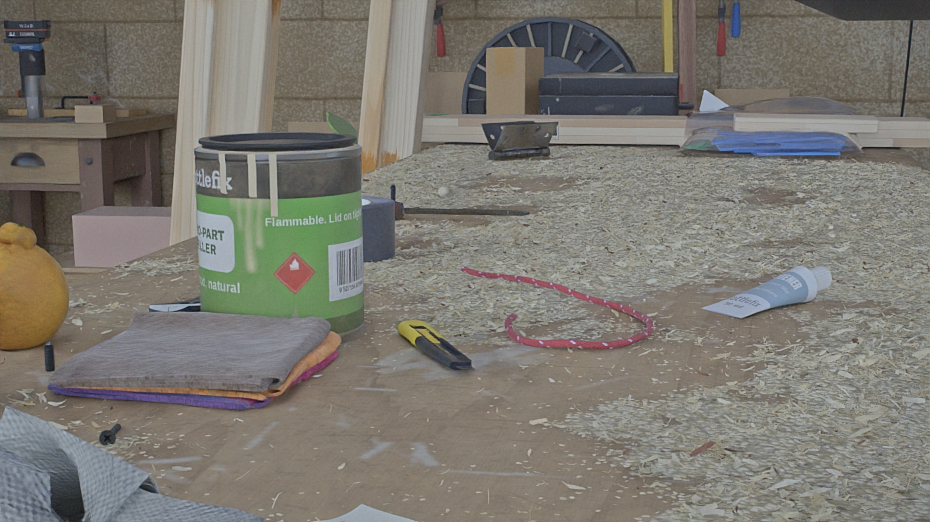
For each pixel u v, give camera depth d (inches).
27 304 33.35
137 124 148.93
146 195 156.59
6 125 143.75
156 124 153.80
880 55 142.07
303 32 153.92
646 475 24.08
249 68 58.68
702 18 145.02
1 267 33.34
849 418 27.51
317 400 29.34
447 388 30.27
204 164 33.98
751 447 25.76
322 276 34.05
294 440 26.46
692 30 137.40
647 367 32.07
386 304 39.74
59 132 142.68
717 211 59.67
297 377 30.43
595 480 23.99
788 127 87.87
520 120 95.60
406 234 53.63
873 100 142.96
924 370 31.31
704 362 32.53
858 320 37.07
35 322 33.57
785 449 25.62
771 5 143.40
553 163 81.26
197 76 58.71
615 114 103.37
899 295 39.94
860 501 22.36
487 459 25.21
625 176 74.38
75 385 28.88
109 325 37.07
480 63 131.72
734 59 145.06
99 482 17.15
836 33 142.58
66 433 17.39
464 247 49.36
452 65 151.18
